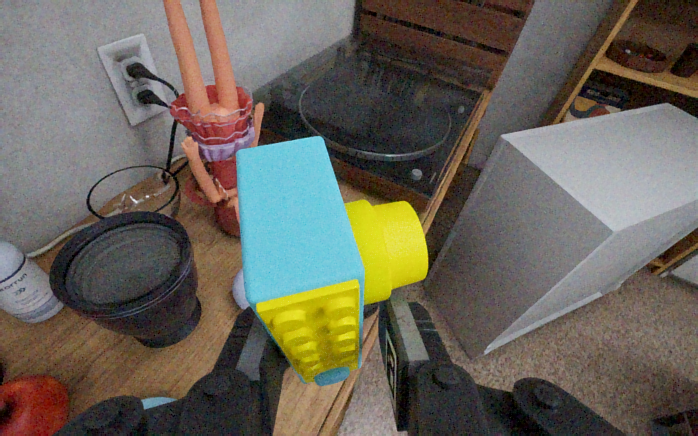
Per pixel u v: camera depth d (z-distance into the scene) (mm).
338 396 369
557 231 773
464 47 880
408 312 94
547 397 63
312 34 827
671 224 974
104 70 434
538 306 1061
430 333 92
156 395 350
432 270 1323
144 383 356
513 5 776
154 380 359
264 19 656
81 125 436
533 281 873
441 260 1249
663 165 847
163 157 575
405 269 92
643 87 1394
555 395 64
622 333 1375
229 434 57
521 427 63
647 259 1267
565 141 871
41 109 390
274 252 67
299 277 63
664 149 903
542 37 1463
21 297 348
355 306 72
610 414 1155
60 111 408
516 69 1588
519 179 836
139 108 494
